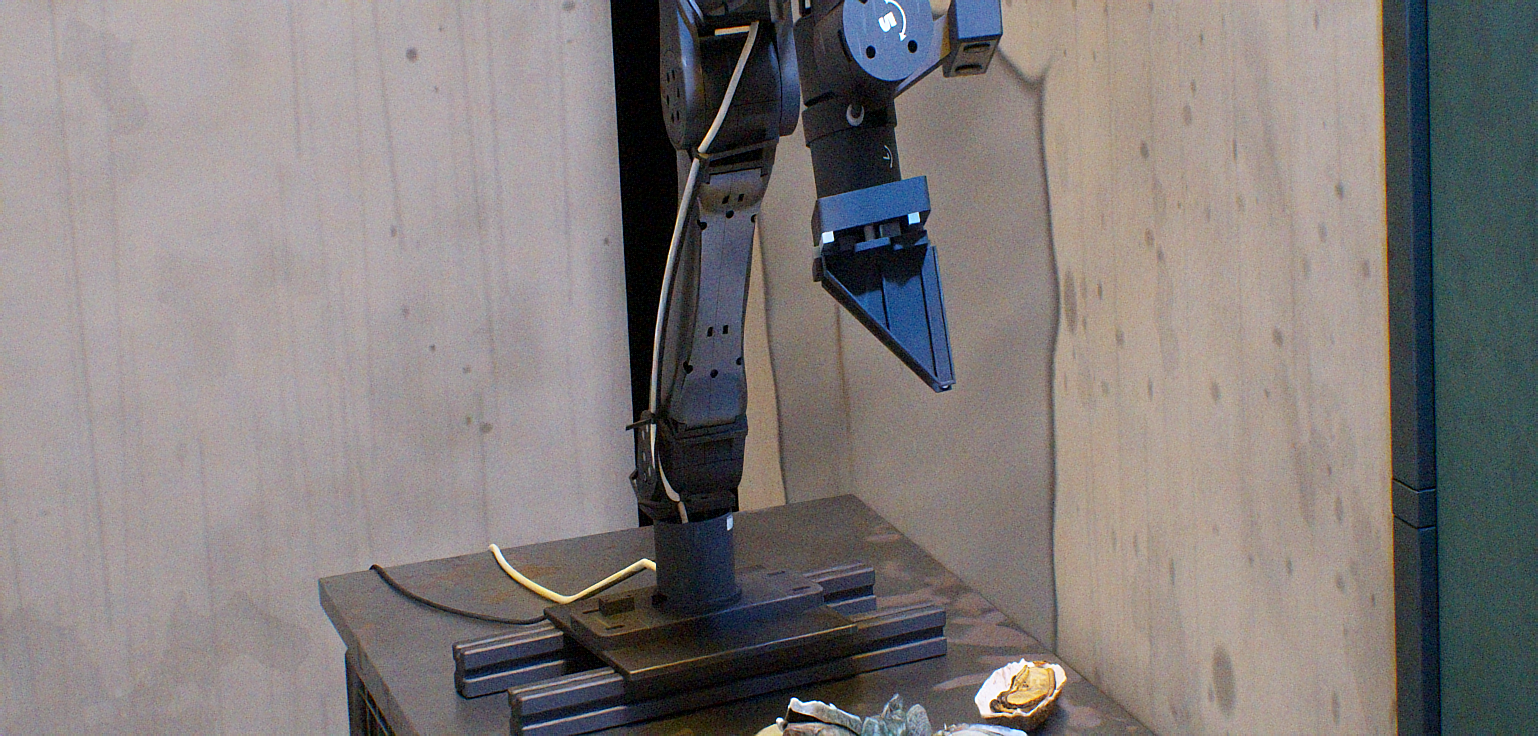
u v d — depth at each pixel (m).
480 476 4.053
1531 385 2.055
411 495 4.034
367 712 3.090
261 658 4.011
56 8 3.851
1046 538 2.825
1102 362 2.677
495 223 4.019
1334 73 2.252
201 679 3.995
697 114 2.597
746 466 3.651
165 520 3.960
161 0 3.881
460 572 3.153
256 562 3.995
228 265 3.941
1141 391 2.608
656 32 3.839
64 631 3.945
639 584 3.081
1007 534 2.911
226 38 3.907
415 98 3.974
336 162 3.959
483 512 4.060
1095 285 2.677
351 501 4.016
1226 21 2.404
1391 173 2.179
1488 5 2.063
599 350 4.072
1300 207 2.318
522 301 4.040
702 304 2.700
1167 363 2.556
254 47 3.916
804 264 3.389
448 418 4.034
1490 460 2.111
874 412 3.222
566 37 4.012
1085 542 2.745
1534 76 2.019
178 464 3.955
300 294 3.968
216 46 3.905
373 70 3.957
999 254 2.870
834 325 3.315
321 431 3.995
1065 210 2.722
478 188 4.008
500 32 3.991
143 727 3.984
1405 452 2.195
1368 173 2.218
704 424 2.751
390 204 3.982
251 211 3.940
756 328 3.569
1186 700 2.579
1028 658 2.820
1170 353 2.549
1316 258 2.302
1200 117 2.460
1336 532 2.310
